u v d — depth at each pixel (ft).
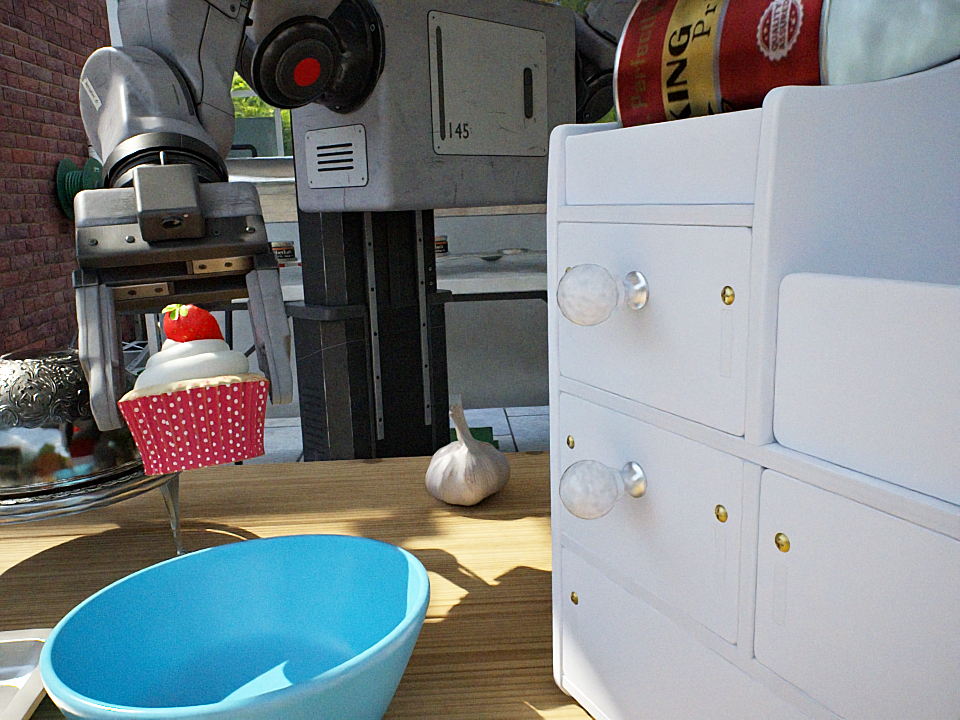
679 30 0.918
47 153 14.460
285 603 1.291
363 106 2.757
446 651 1.322
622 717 1.035
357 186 2.850
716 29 0.864
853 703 0.695
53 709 1.203
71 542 1.803
